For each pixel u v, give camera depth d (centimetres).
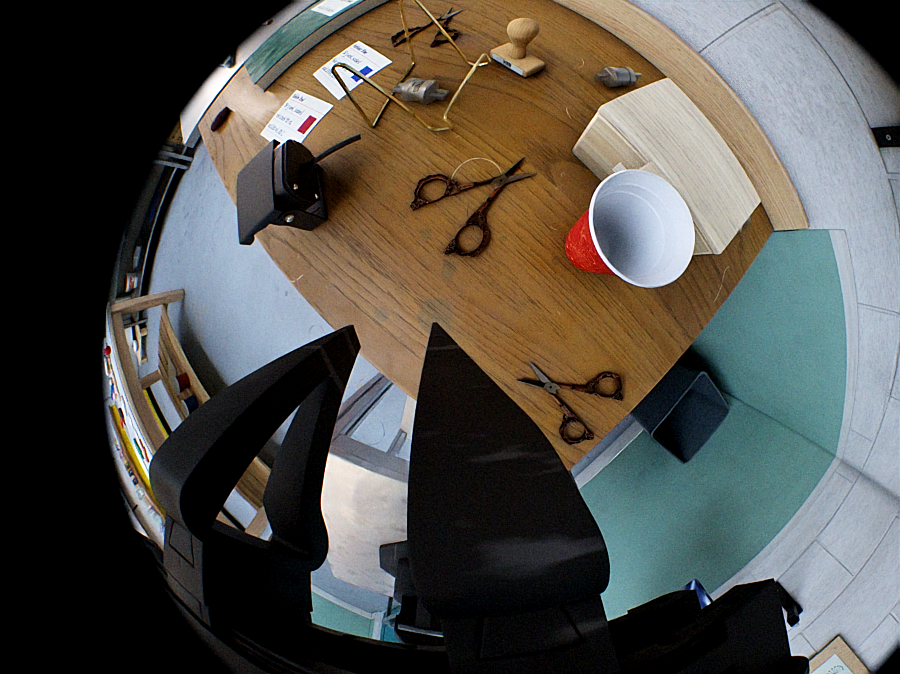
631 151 15.3
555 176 21.1
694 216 16.9
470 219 20.5
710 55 10.6
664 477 104.1
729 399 103.2
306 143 12.4
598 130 15.3
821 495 45.1
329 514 28.6
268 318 80.9
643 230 18.7
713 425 92.5
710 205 16.5
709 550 65.3
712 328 76.1
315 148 13.2
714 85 14.4
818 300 29.8
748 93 12.6
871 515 24.3
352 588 150.2
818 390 44.0
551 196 21.7
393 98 10.6
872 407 26.0
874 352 21.3
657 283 15.3
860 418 31.2
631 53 15.8
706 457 94.4
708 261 27.2
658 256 17.5
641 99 12.5
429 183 18.8
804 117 9.3
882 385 21.3
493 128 18.1
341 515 29.1
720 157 15.2
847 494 36.6
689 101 12.9
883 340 18.1
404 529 32.1
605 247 24.2
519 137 19.0
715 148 14.8
